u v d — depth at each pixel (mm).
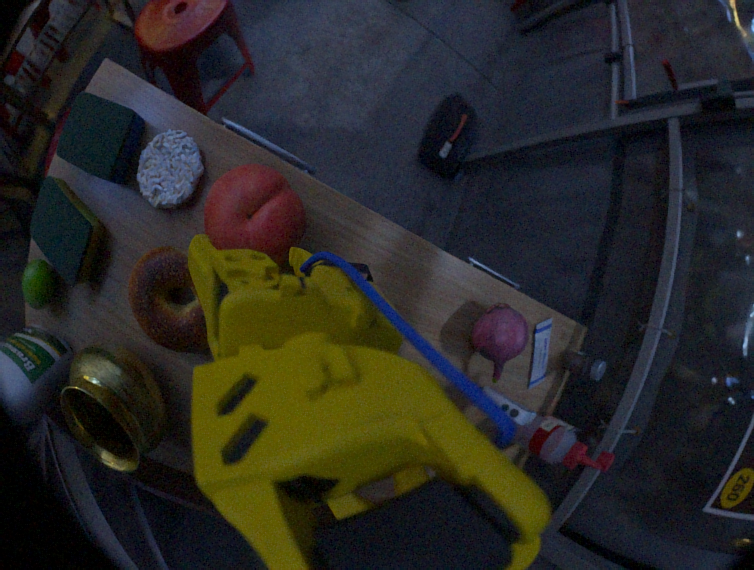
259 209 172
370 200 1178
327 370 62
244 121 902
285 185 193
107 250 148
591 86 937
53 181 88
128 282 161
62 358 83
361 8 1103
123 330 154
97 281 140
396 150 1230
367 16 1122
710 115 434
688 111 485
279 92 962
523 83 1377
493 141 1368
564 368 461
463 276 347
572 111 982
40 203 77
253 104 914
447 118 1235
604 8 1032
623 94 786
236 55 850
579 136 821
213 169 207
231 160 216
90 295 133
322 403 53
